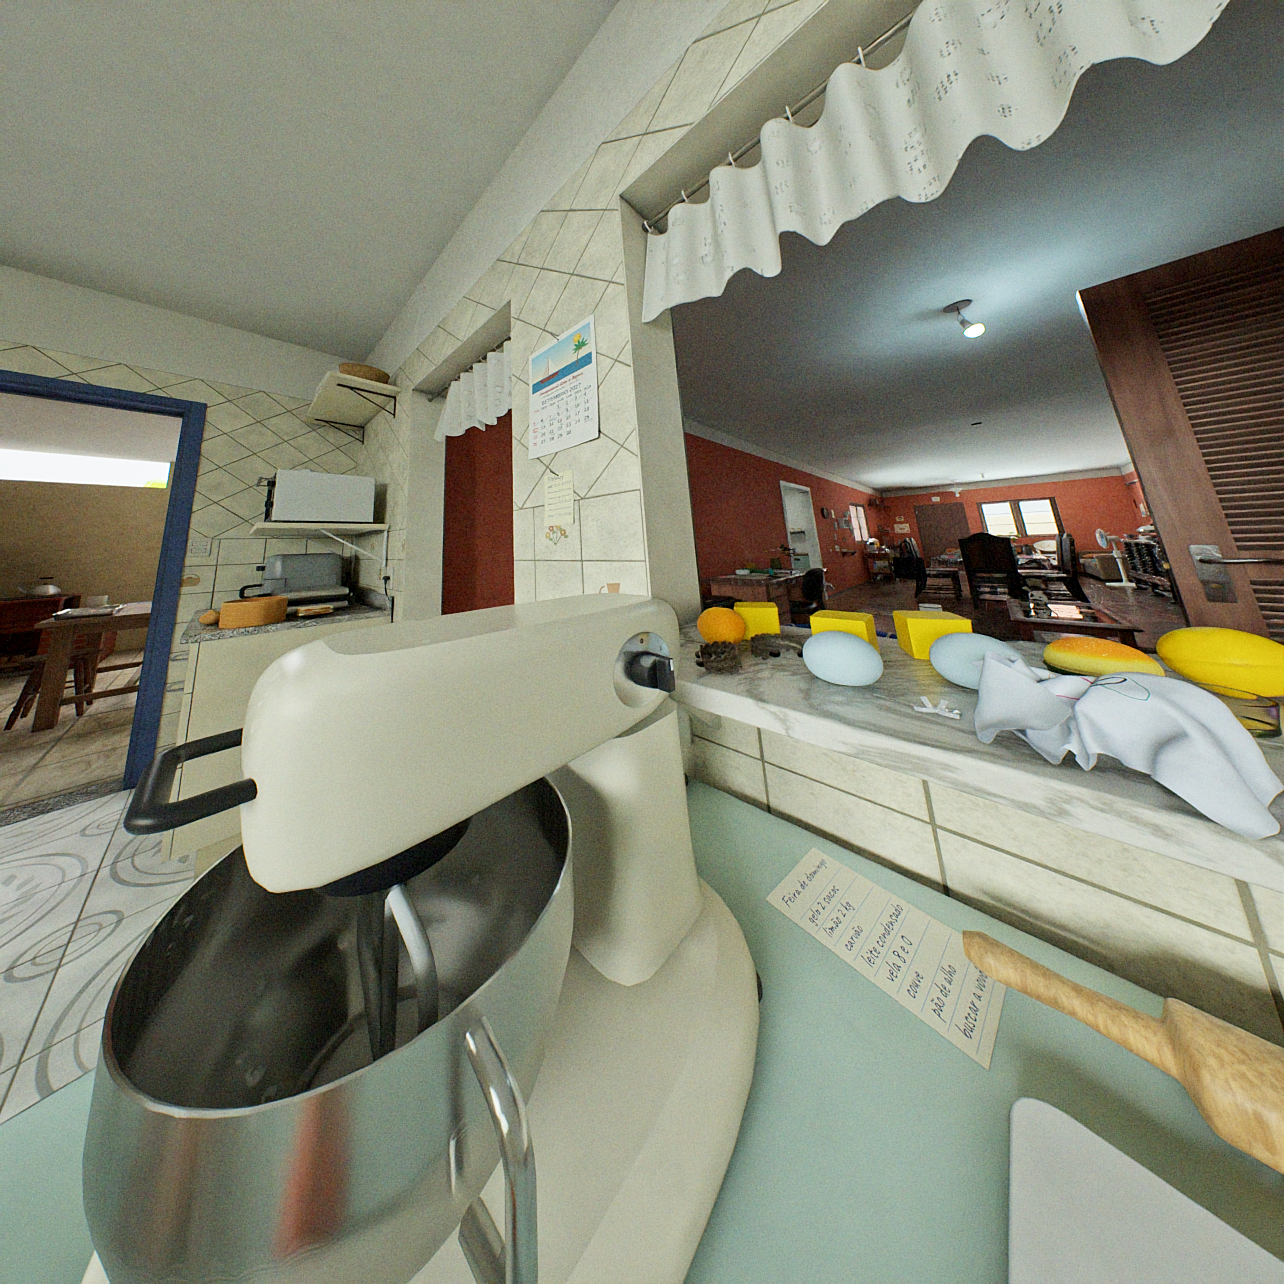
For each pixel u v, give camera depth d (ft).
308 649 0.696
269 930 0.751
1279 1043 0.774
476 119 3.430
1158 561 15.240
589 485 2.443
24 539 11.587
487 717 0.665
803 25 1.715
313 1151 0.383
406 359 5.598
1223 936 0.828
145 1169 0.375
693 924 0.933
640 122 2.418
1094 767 0.748
